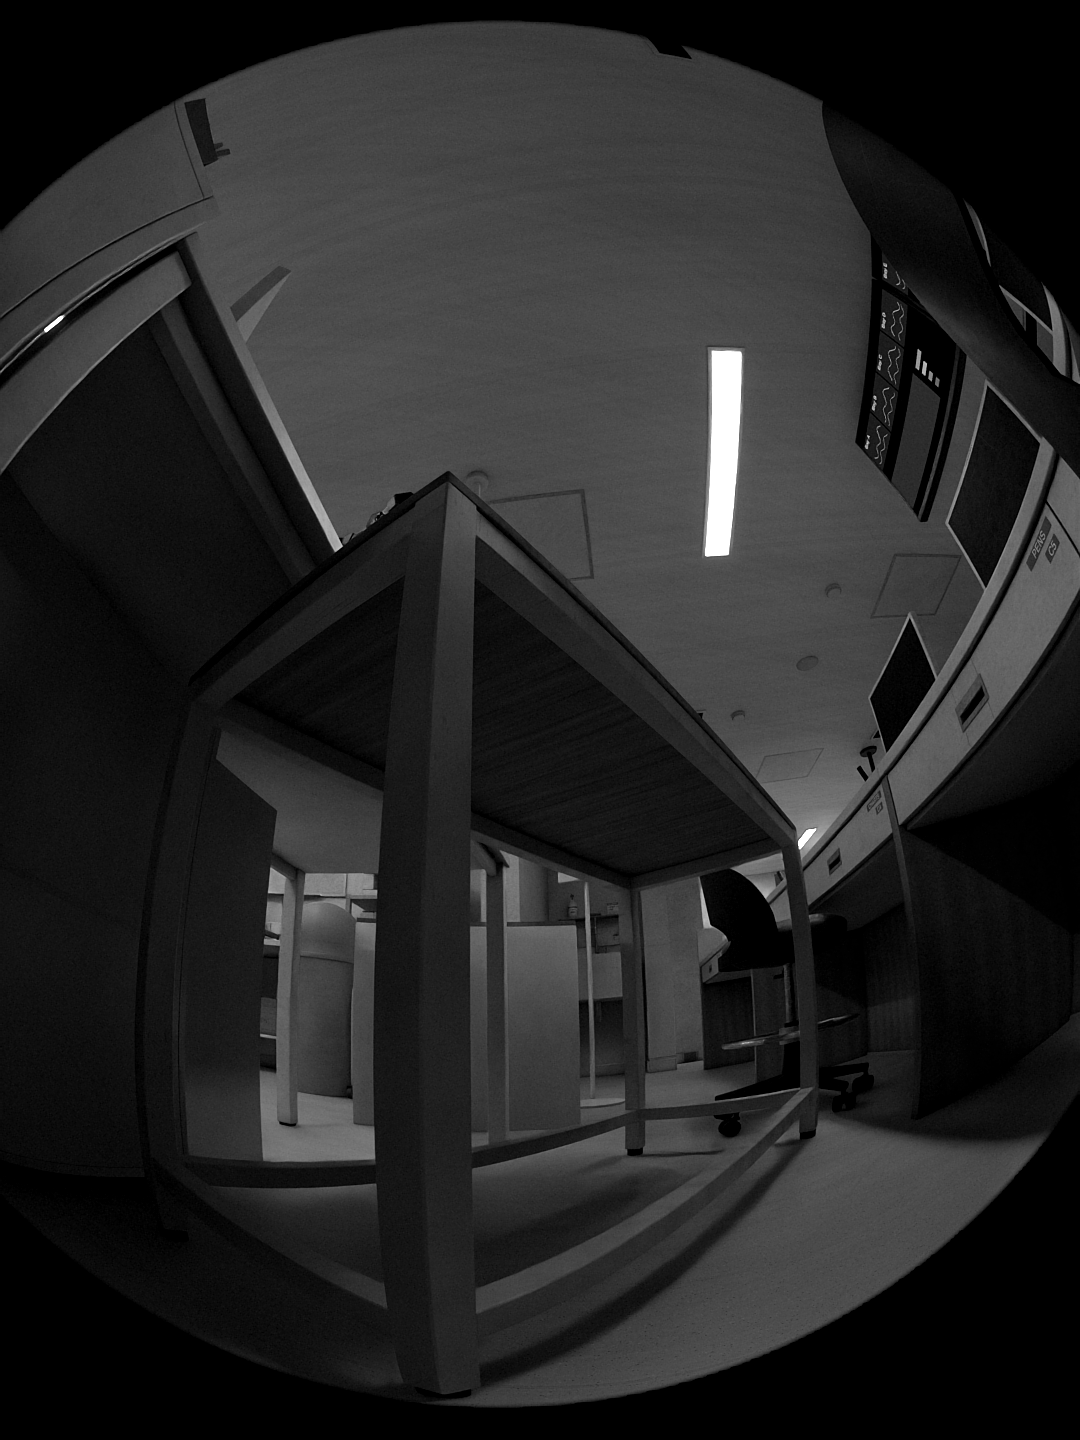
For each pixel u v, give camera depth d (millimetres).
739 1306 230
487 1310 192
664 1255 436
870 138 104
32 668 517
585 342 1986
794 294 1631
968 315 206
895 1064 1375
